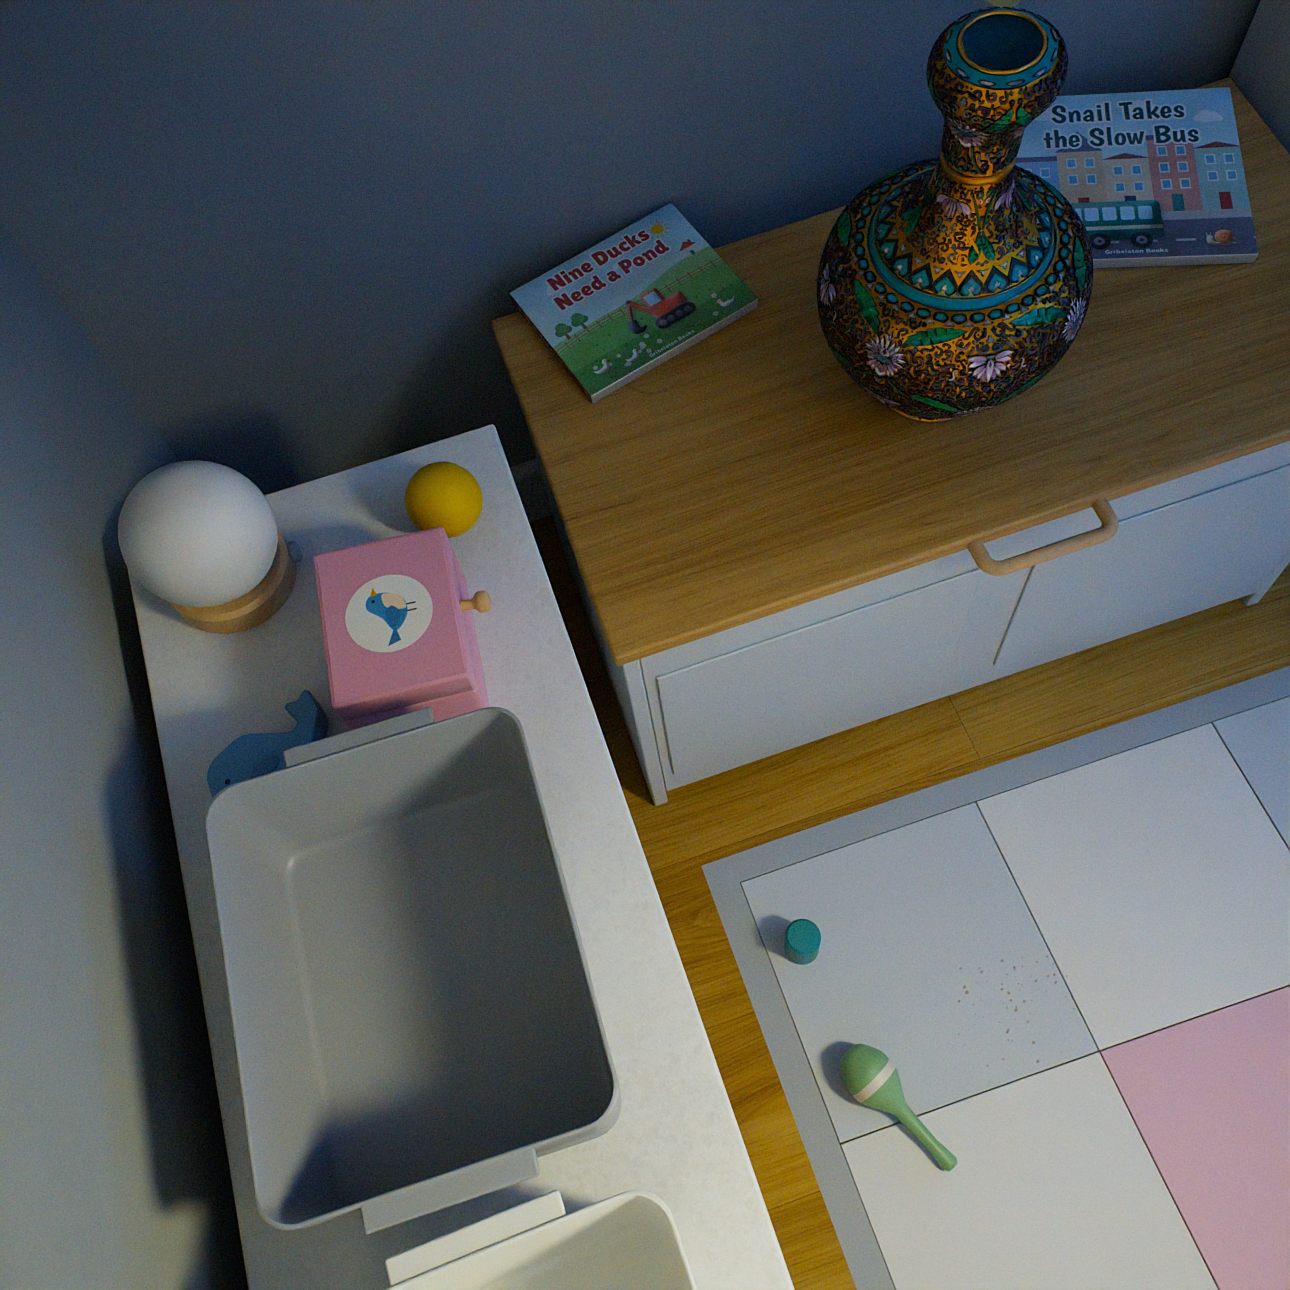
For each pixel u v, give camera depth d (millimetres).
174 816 965
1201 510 1314
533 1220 713
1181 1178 1361
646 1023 872
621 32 1172
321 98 1132
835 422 1239
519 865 923
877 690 1469
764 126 1322
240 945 814
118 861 901
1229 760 1549
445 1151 845
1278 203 1307
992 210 1016
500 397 1552
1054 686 1614
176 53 1057
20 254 1161
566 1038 869
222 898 810
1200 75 1476
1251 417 1203
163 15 1028
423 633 926
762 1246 810
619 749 1623
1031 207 1059
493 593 1027
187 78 1078
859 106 1342
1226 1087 1395
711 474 1225
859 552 1175
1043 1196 1364
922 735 1599
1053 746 1580
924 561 1179
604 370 1270
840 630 1285
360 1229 833
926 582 1261
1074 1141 1384
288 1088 817
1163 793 1537
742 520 1200
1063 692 1610
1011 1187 1369
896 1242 1355
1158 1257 1333
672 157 1317
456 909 913
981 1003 1450
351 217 1251
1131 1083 1403
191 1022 936
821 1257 1361
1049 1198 1362
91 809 885
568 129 1244
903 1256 1349
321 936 912
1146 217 1295
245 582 968
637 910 906
